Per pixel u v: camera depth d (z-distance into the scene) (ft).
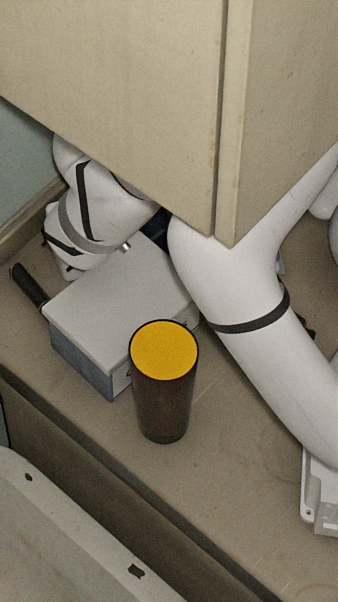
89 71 2.667
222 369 4.227
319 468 3.708
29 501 4.239
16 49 2.852
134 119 2.650
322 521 3.745
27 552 4.508
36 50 2.785
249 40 2.204
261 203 2.683
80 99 2.772
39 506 4.219
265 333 2.977
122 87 2.606
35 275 4.547
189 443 4.055
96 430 4.112
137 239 4.307
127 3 2.402
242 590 3.930
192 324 4.279
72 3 2.551
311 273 4.458
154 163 2.701
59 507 4.211
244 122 2.377
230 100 2.352
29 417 4.485
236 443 4.042
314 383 3.011
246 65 2.252
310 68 2.499
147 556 4.449
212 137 2.467
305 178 3.066
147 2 2.350
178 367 3.722
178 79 2.431
